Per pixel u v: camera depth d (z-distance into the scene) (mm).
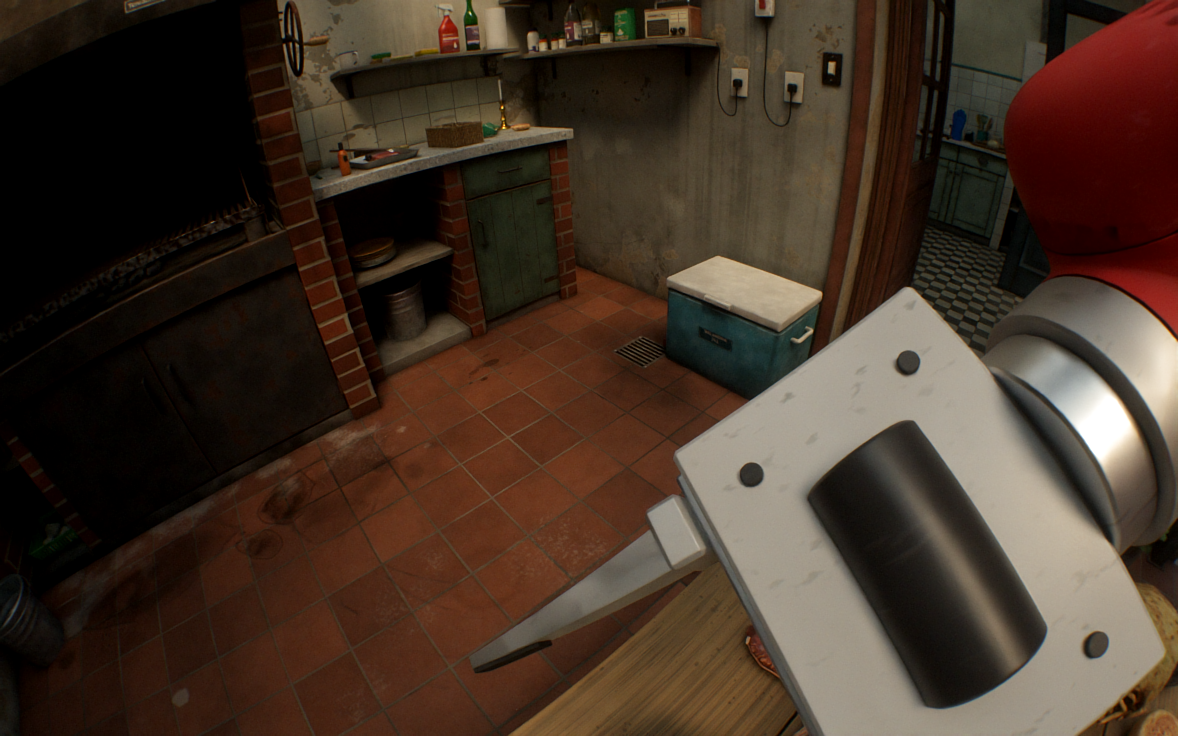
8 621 625
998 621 63
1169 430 51
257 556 1256
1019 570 73
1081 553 65
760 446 116
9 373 761
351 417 1800
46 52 518
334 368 1648
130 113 1149
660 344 2154
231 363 1368
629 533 1336
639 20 1772
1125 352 60
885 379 105
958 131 3094
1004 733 60
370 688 951
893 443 88
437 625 1107
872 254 1683
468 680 986
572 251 2459
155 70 1141
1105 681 50
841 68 1286
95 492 1099
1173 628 158
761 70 1515
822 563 98
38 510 1166
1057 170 73
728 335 1735
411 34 1875
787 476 110
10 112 733
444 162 1751
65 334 892
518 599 1173
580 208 2686
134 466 1199
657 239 2350
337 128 1870
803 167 1597
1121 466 58
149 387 1173
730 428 122
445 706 928
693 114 1842
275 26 986
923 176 1798
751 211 1868
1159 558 838
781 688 319
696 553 121
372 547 1309
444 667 1011
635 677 342
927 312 104
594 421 1747
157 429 1234
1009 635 61
